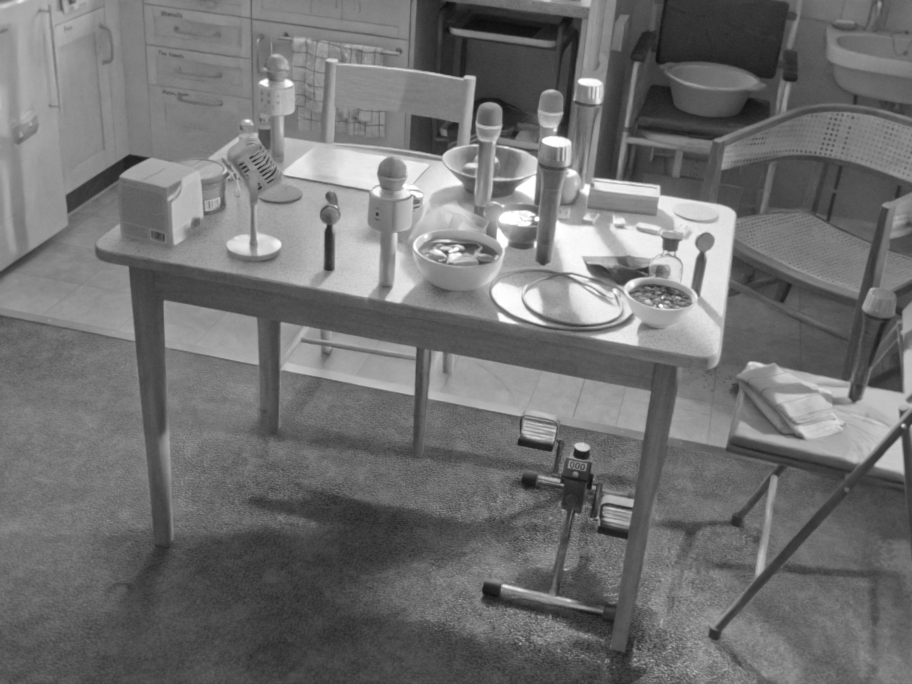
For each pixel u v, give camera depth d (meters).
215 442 2.965
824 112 3.371
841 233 3.418
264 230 2.324
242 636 2.365
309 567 2.566
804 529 2.269
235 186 2.518
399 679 2.291
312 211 2.426
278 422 3.026
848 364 3.002
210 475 2.840
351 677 2.287
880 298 2.296
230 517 2.702
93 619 2.379
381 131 4.029
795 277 3.080
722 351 3.581
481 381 3.322
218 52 4.071
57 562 2.524
